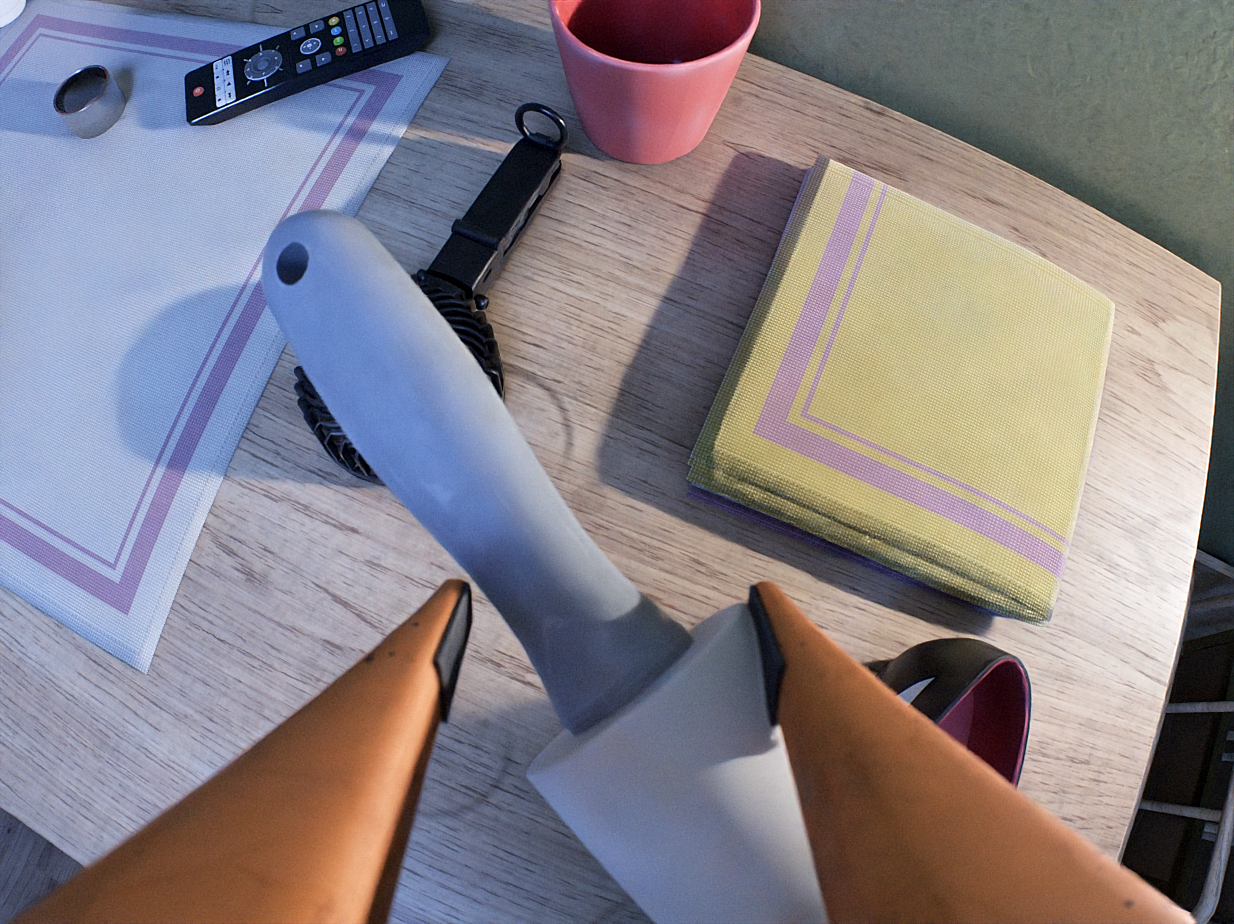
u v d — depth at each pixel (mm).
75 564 349
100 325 388
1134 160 412
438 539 145
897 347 385
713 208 426
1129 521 385
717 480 362
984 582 351
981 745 318
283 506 366
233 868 68
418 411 140
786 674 115
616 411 388
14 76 444
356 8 440
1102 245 438
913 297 394
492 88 445
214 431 374
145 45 453
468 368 146
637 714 117
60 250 402
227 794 80
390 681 107
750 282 413
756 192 431
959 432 373
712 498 375
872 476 364
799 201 407
